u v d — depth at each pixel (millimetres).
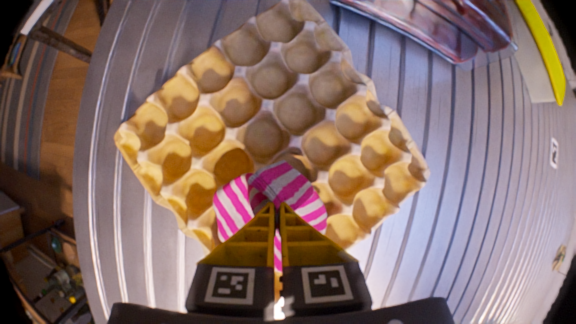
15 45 654
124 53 247
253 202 187
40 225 971
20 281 316
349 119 278
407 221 299
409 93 285
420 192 296
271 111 234
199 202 262
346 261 99
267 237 124
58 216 991
